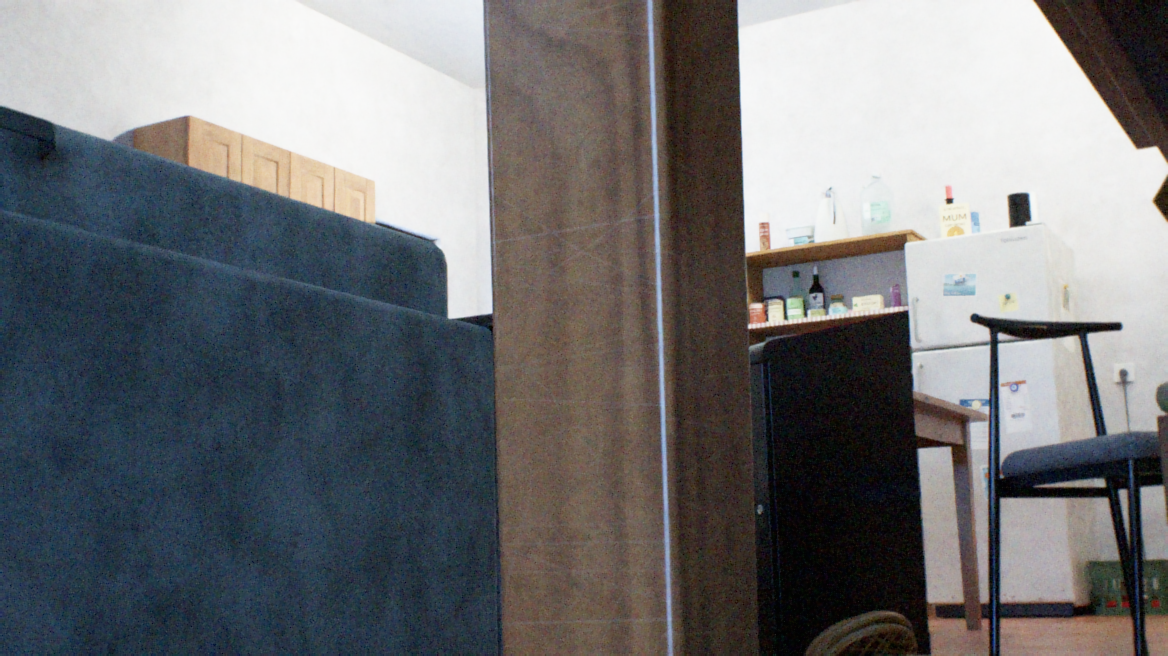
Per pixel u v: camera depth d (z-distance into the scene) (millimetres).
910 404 3183
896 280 6984
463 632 2026
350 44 7473
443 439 2034
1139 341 6401
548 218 348
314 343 1812
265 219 1854
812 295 7071
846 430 3099
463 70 8156
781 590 2965
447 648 1989
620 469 330
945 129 6984
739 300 366
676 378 329
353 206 6816
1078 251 6588
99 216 1613
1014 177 6782
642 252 334
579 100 348
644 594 323
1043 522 5804
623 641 324
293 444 1758
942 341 6114
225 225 1788
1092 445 2837
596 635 328
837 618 3011
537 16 357
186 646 1571
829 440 3077
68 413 1465
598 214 341
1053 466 2935
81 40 5894
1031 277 5960
